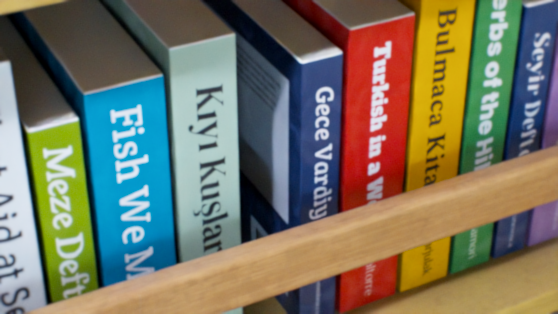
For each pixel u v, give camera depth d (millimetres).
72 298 525
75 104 519
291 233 566
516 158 624
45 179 514
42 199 519
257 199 653
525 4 606
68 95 527
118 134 520
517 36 612
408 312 659
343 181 606
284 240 561
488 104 628
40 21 560
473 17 595
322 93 566
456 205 603
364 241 583
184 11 542
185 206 561
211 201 567
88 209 534
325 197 604
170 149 547
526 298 669
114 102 511
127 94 512
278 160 609
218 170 559
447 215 603
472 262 691
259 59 597
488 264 696
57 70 534
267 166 626
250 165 649
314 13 585
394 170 619
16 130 494
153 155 536
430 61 591
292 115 577
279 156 606
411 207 588
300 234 565
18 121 493
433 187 600
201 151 548
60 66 527
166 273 539
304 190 594
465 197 603
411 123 609
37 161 507
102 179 529
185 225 567
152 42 529
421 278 676
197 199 562
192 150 546
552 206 701
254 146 635
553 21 619
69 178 520
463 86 611
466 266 690
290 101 574
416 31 579
